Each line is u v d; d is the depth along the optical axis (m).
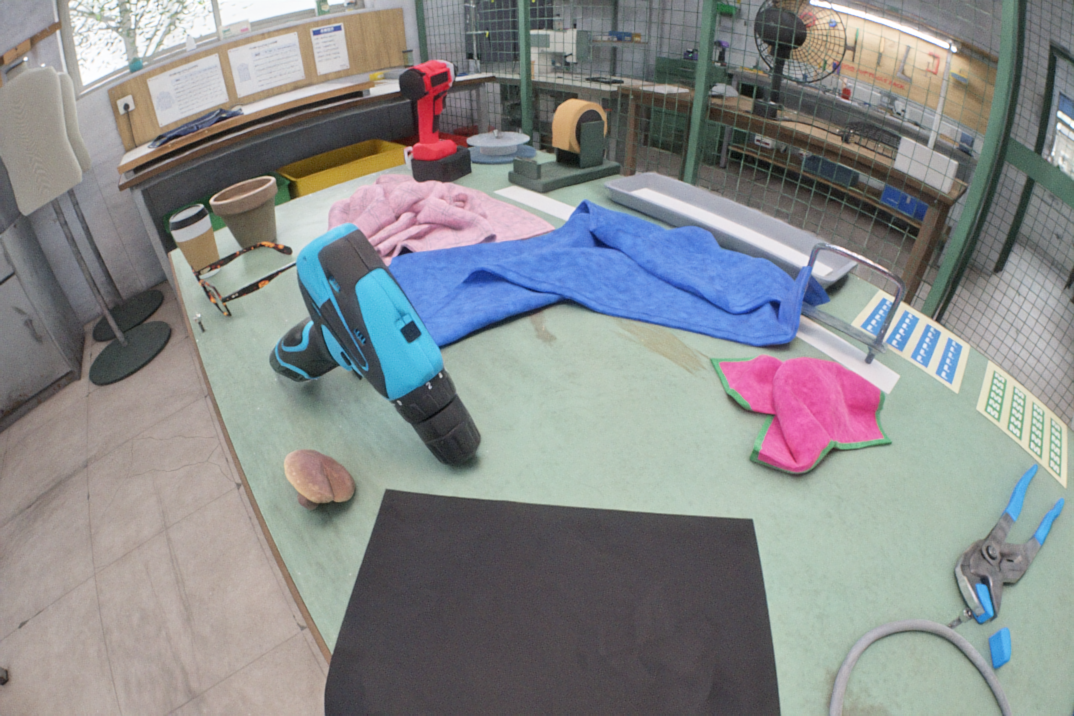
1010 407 0.399
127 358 1.817
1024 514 0.305
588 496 0.351
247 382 0.460
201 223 0.585
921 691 0.229
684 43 3.347
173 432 1.518
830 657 0.256
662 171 3.197
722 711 0.243
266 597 1.102
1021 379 1.594
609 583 0.303
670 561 0.312
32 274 1.499
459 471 0.371
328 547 0.329
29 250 1.505
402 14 2.266
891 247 2.470
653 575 0.305
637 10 3.144
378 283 0.295
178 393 1.666
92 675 0.923
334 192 0.861
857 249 2.389
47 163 1.123
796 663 0.257
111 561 1.161
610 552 0.319
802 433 0.350
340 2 2.136
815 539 0.315
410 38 2.421
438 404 0.333
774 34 1.129
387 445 0.392
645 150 3.627
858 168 1.225
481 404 0.420
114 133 1.717
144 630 1.024
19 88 0.815
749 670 0.258
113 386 1.743
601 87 1.874
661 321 0.492
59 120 1.074
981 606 0.246
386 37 2.322
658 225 0.647
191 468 1.399
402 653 0.277
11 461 1.468
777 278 0.518
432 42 2.519
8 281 1.310
